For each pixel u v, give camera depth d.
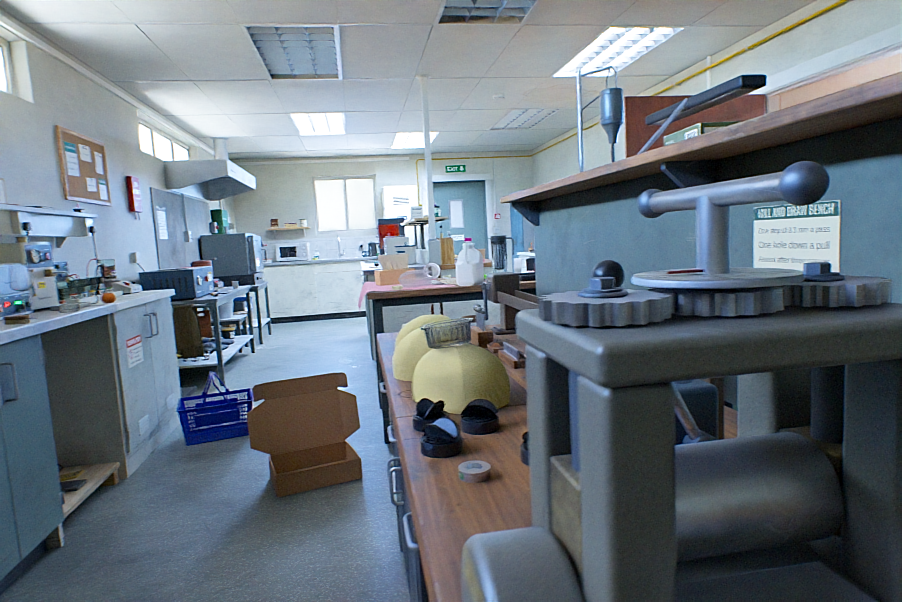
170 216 5.581
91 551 2.178
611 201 1.454
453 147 8.577
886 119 0.694
